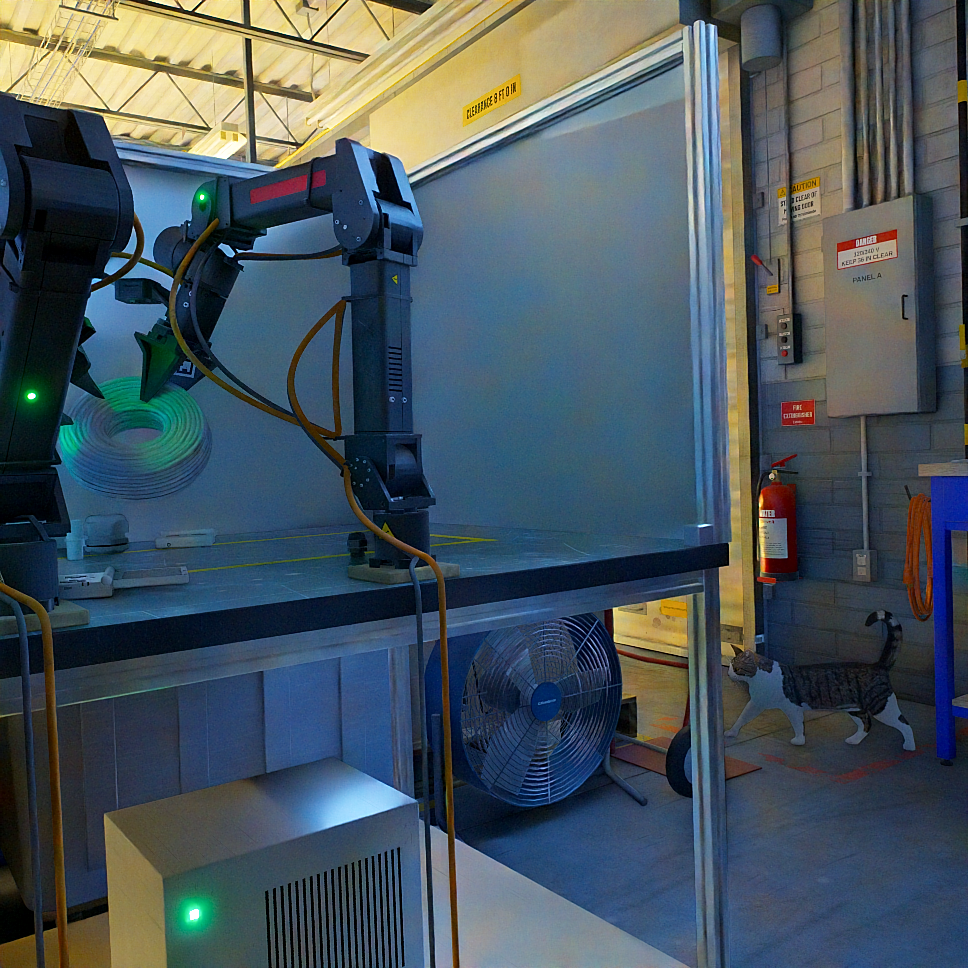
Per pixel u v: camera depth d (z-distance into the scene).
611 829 2.373
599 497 1.446
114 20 4.327
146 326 1.634
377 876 1.231
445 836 1.814
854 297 3.408
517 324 1.589
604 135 1.399
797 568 3.731
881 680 2.895
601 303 1.422
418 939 1.270
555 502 1.531
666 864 2.162
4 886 2.175
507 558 1.153
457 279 1.726
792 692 2.965
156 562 1.262
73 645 0.754
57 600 0.800
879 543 3.501
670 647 4.303
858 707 2.930
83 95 6.458
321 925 1.182
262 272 1.762
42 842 1.713
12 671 0.728
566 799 2.590
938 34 3.224
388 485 0.980
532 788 2.504
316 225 1.829
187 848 1.140
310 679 1.999
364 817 1.220
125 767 1.785
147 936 1.121
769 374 3.876
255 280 1.754
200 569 1.155
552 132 1.493
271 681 1.941
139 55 5.864
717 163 1.229
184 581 0.955
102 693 0.777
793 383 3.781
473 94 4.775
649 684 3.822
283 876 1.151
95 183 0.654
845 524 3.617
